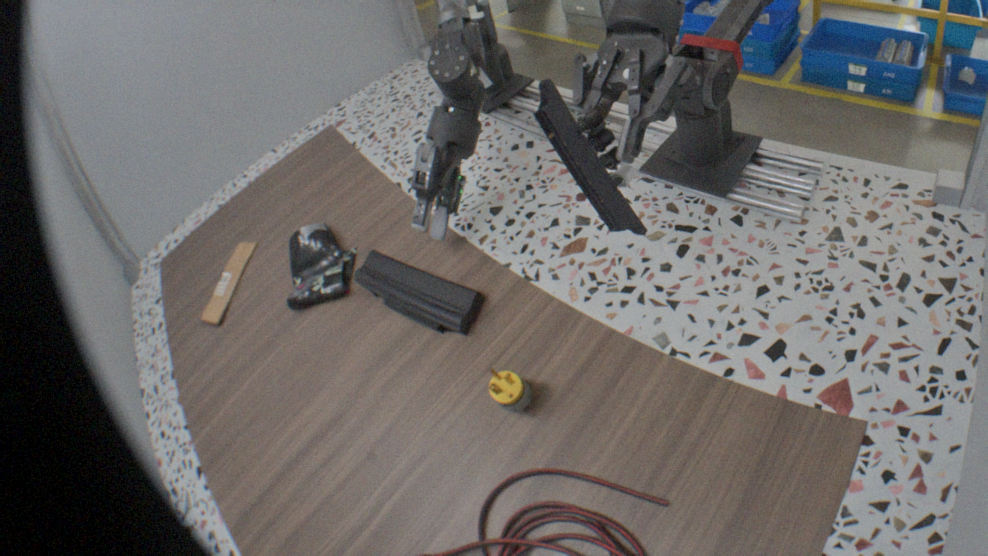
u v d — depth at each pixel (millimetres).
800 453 300
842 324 428
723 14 679
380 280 395
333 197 533
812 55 2180
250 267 349
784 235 547
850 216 572
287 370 247
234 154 514
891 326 420
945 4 2270
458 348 363
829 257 513
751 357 397
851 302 453
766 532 231
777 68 2379
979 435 269
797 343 410
